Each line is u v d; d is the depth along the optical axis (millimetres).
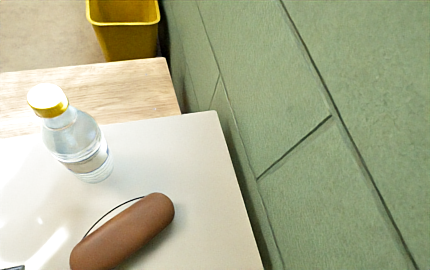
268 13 343
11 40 1350
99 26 995
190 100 927
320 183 296
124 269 384
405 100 187
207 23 598
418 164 186
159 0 1253
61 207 403
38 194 405
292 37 302
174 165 468
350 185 252
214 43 574
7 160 417
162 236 414
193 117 519
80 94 807
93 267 347
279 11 319
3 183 402
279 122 361
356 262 261
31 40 1374
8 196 396
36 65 1316
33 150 432
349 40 226
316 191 305
